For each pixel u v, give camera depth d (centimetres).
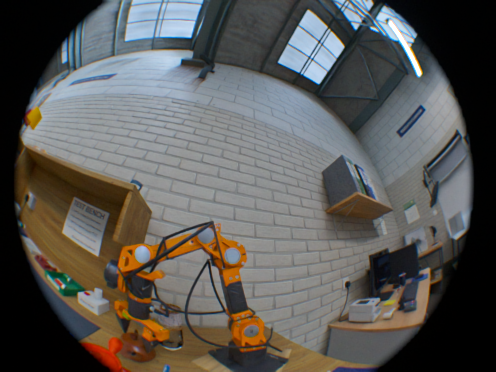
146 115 82.0
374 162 243.3
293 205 84.8
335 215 95.0
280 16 138.6
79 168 26.4
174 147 76.5
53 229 19.7
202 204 65.3
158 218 53.9
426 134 94.2
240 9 115.5
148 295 18.7
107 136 61.4
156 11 108.6
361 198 72.7
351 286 64.6
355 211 91.9
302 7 110.3
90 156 50.2
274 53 230.5
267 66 261.3
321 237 78.8
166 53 205.2
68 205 31.2
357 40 162.8
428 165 93.4
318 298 55.3
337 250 77.6
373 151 247.3
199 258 52.0
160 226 52.5
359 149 243.7
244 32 168.9
